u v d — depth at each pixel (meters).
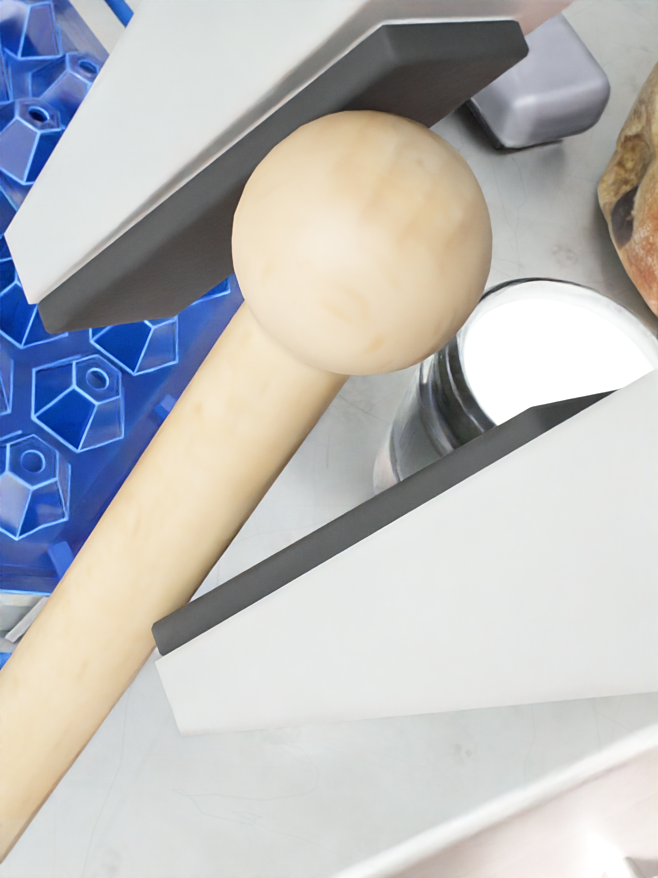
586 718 0.516
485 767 0.502
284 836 0.480
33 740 0.139
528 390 0.504
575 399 0.109
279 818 0.482
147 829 0.473
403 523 0.111
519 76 0.597
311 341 0.110
